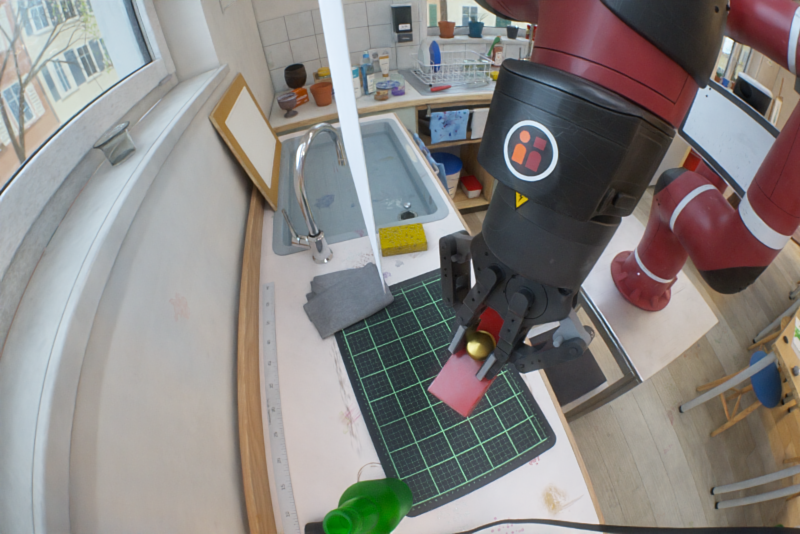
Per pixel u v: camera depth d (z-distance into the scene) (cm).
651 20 6.1
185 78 68.0
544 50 10.4
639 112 7.5
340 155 73.0
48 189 24.1
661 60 7.1
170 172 42.8
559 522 22.9
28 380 13.9
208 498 31.2
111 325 25.0
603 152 8.7
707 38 5.5
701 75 6.7
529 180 10.8
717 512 73.1
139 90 45.8
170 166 42.9
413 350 59.5
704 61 6.3
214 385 44.6
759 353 81.5
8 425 11.0
